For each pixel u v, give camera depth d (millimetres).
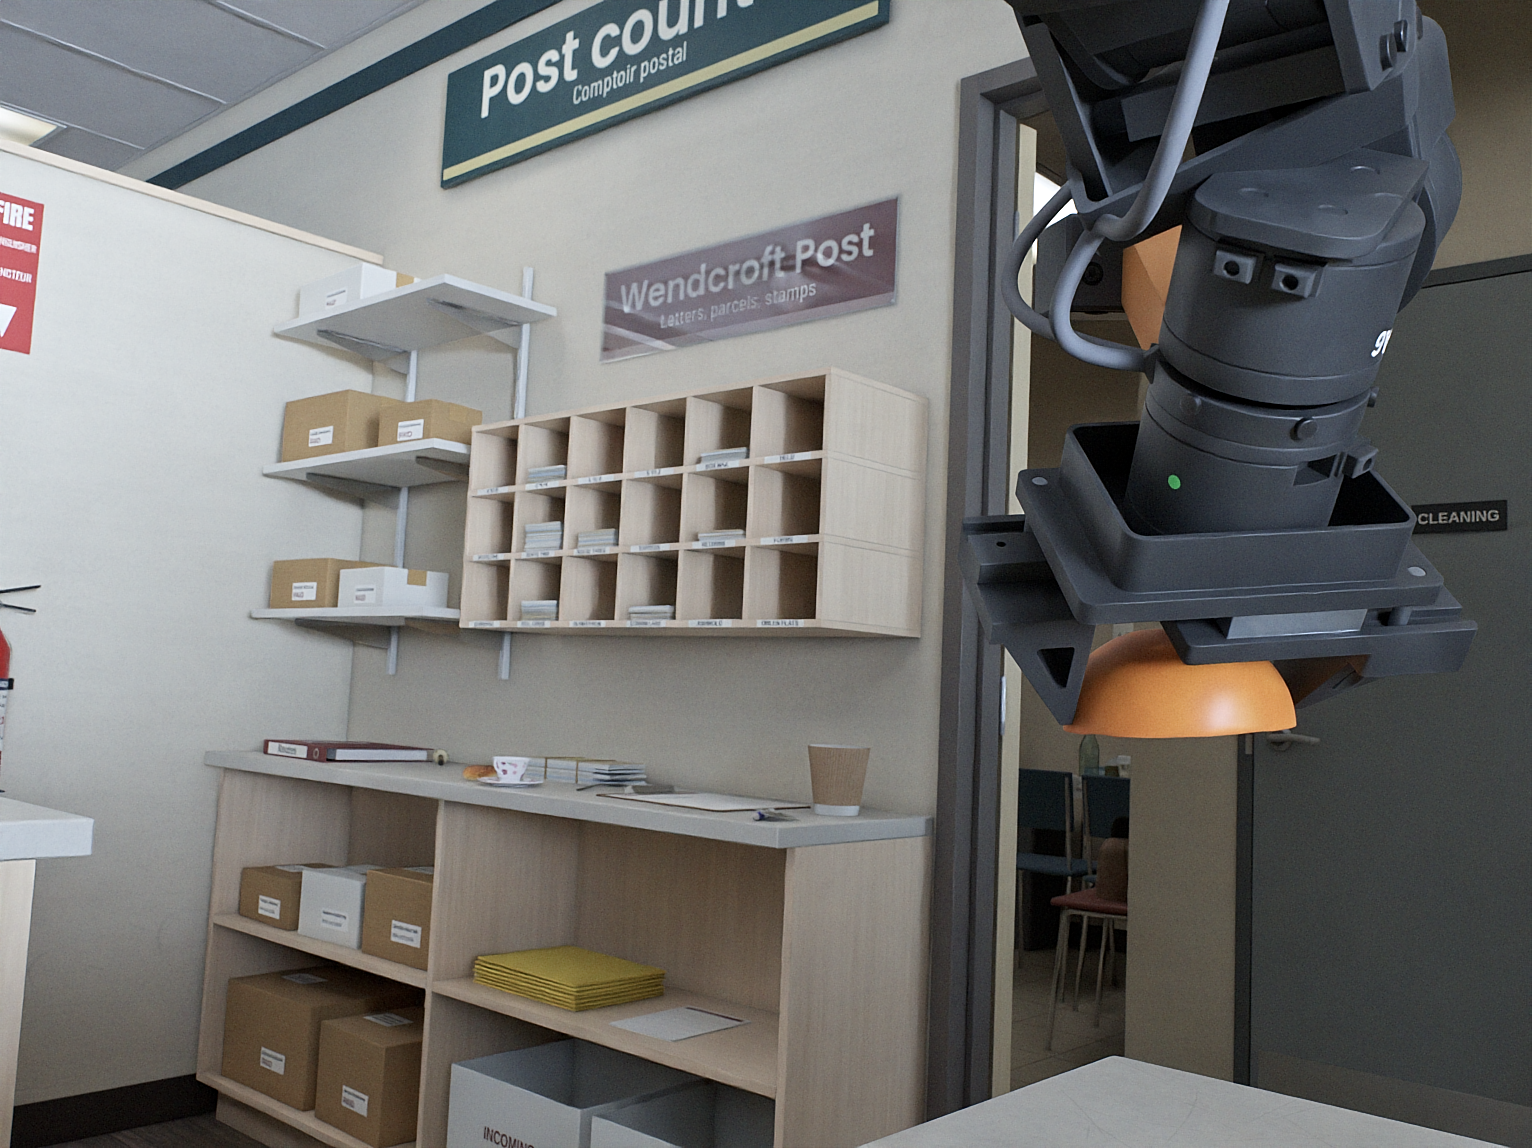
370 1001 2985
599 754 2817
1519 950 2955
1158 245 437
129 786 3064
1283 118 327
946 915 2194
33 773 2913
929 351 2342
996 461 2297
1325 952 3228
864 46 2511
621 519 2433
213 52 3929
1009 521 426
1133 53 325
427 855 3166
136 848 3072
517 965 2494
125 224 3090
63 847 1124
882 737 2330
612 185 2969
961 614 2231
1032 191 2422
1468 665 3079
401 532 3376
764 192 2650
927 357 2344
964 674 2230
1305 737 3249
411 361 3411
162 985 3108
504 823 2673
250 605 3291
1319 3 300
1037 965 5450
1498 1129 2948
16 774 2887
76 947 2969
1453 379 3159
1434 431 3176
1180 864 3503
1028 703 6241
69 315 2993
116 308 3070
